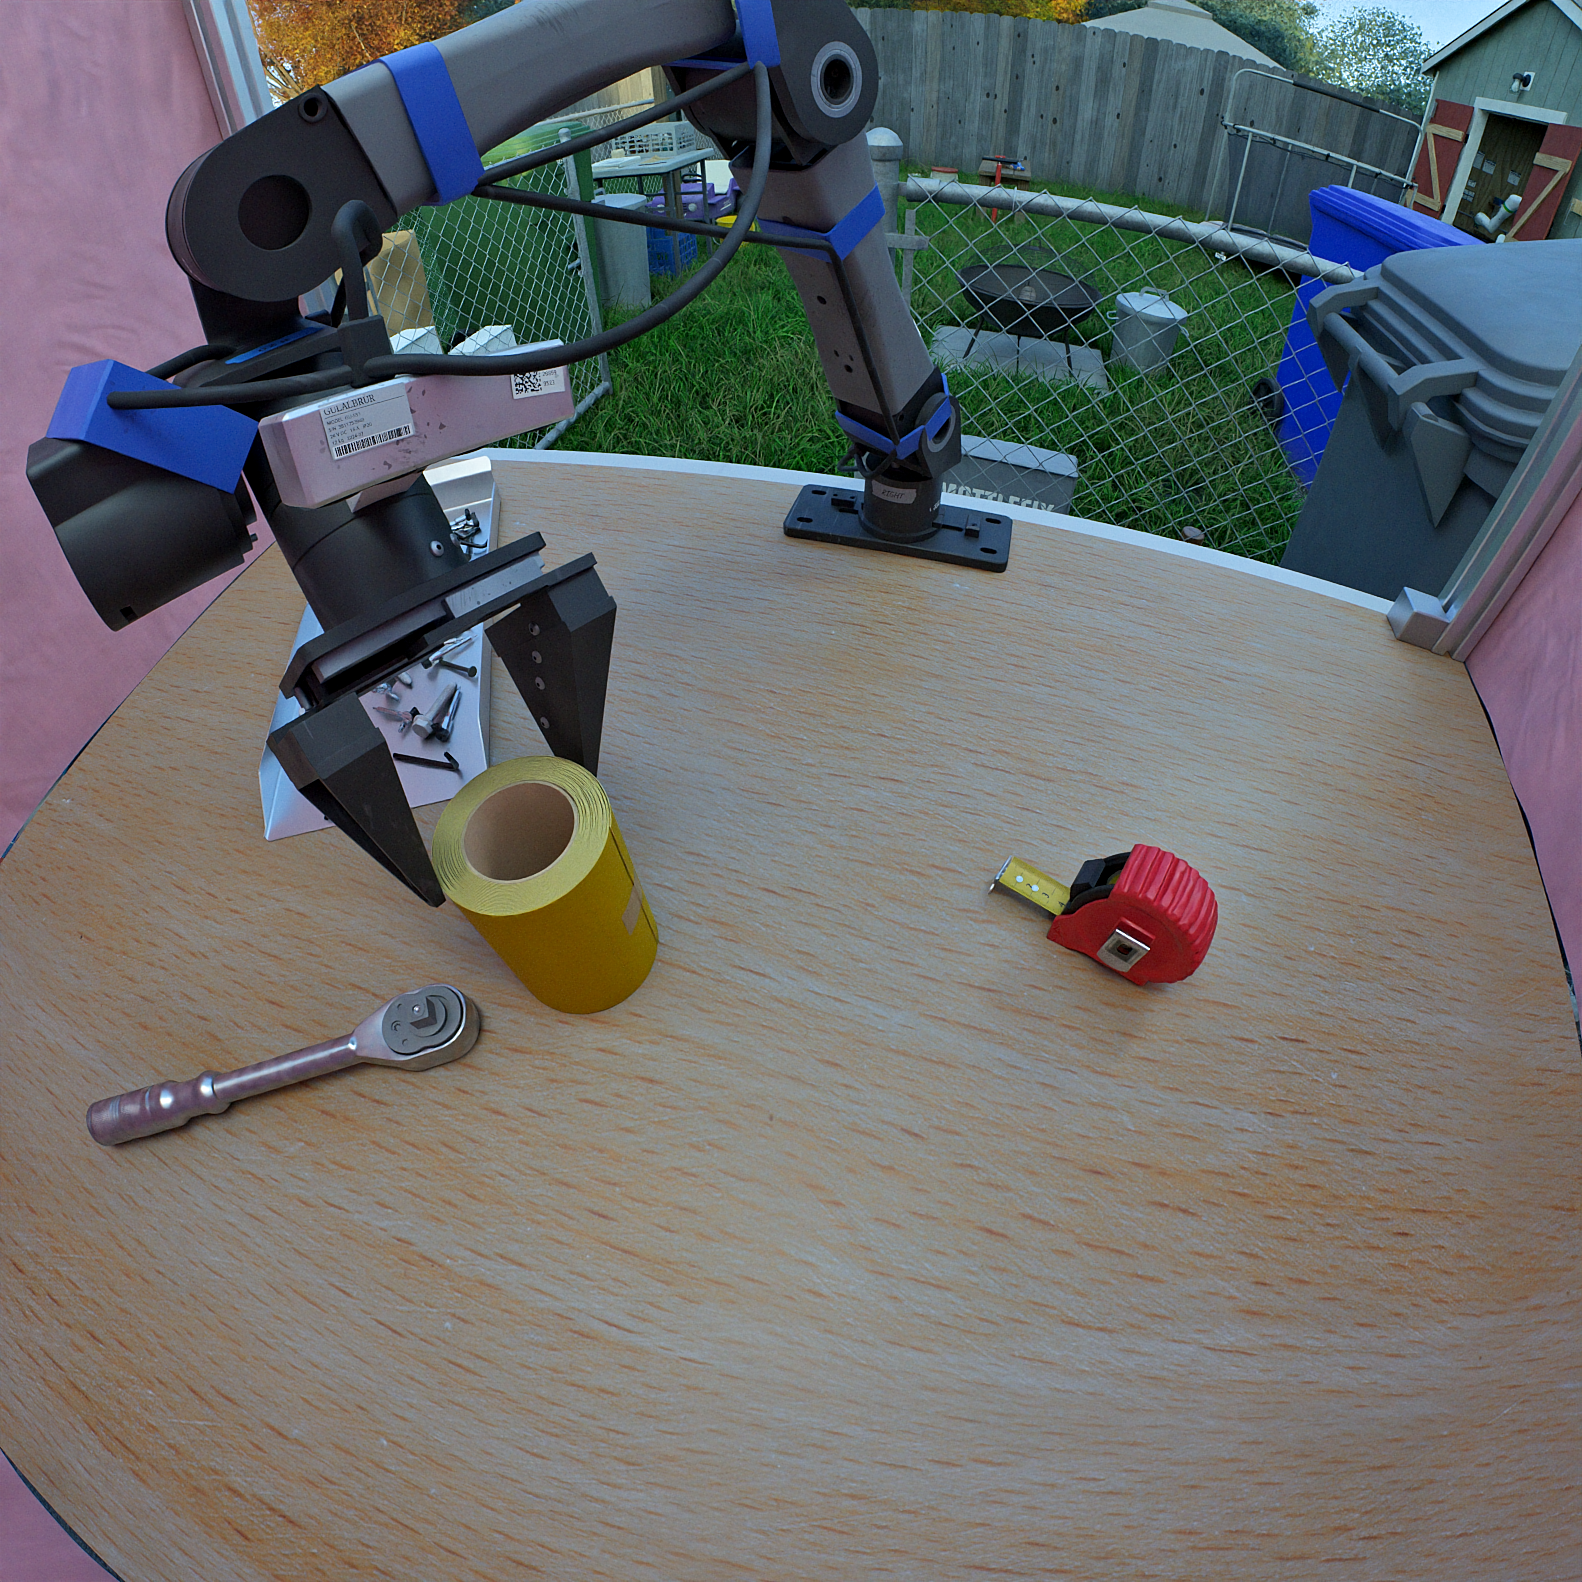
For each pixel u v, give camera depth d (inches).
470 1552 7.91
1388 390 23.51
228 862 16.58
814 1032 13.84
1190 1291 10.27
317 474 5.98
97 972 14.53
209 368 7.25
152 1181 11.52
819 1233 11.54
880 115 231.85
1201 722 18.23
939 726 18.40
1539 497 14.34
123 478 6.66
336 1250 11.13
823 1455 9.18
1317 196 68.68
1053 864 15.85
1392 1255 9.89
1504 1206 9.86
